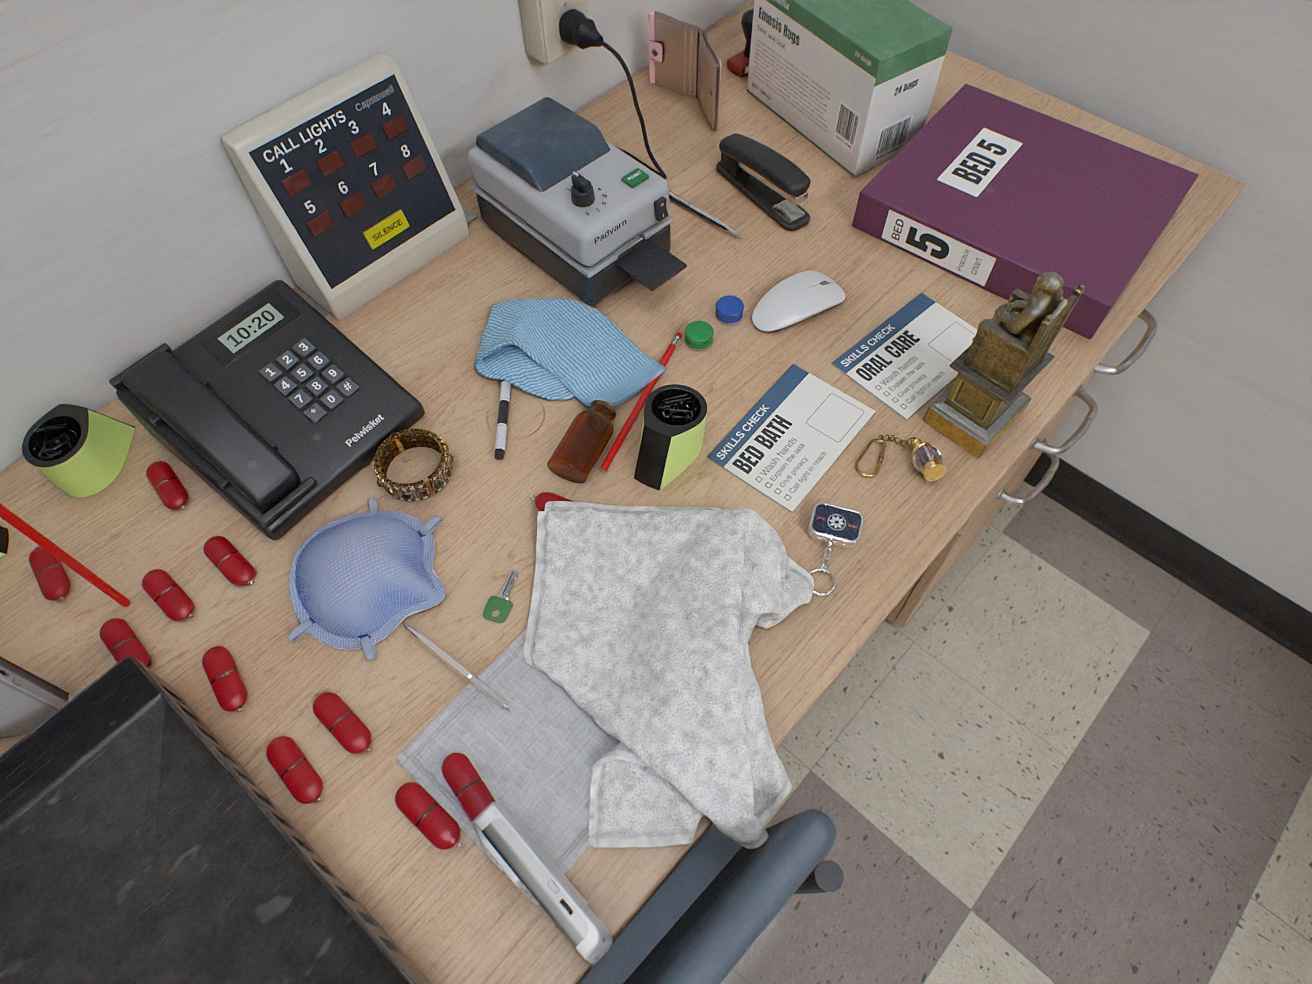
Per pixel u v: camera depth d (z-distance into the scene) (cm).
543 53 97.0
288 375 79.9
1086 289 85.3
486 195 92.7
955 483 78.8
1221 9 95.7
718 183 102.1
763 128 107.8
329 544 70.9
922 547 75.2
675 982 52.1
